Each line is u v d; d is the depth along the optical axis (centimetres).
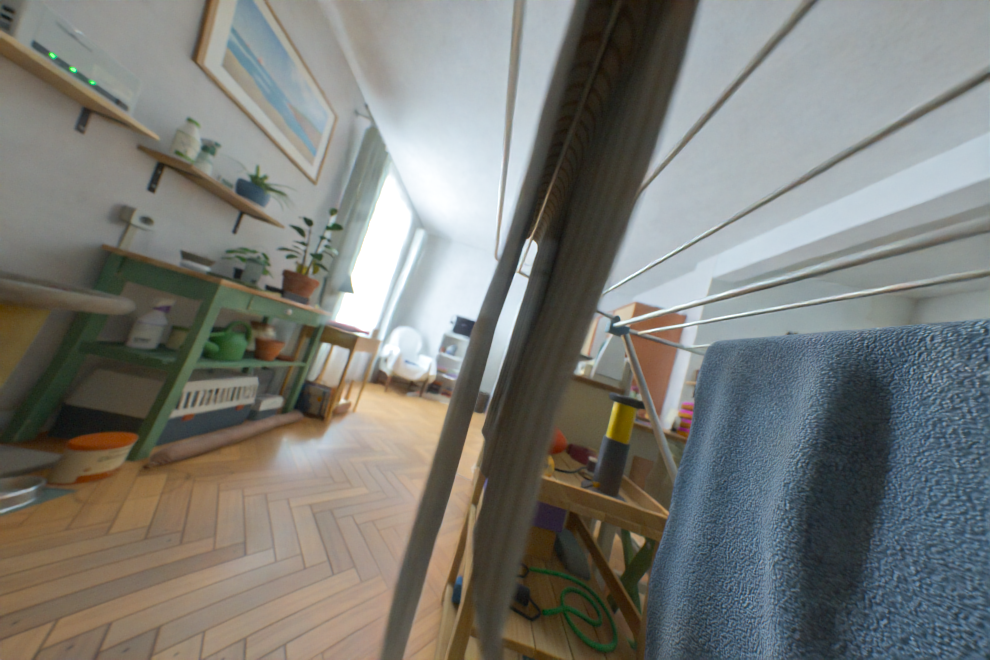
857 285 284.8
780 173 192.1
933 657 21.2
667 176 213.6
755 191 208.2
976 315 260.6
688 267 324.6
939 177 165.6
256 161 164.7
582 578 73.0
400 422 251.1
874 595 23.5
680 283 346.0
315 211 214.5
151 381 124.5
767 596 27.9
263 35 154.8
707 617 33.5
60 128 108.8
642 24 13.4
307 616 75.4
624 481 72.9
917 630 21.8
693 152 191.2
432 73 193.3
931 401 23.4
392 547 103.8
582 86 17.2
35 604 70.8
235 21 143.4
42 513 90.6
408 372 363.6
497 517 9.8
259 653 67.1
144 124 123.9
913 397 24.3
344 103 215.4
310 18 178.1
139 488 103.9
